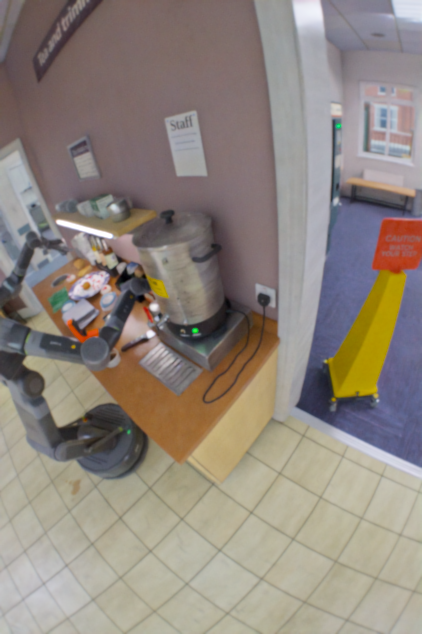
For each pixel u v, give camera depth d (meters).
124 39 0.503
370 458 1.218
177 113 0.629
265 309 0.962
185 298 0.763
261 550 0.953
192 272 0.713
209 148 0.654
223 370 0.903
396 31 1.290
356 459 1.240
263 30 0.321
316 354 1.902
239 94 0.486
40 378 0.871
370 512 0.969
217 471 1.052
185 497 1.253
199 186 0.780
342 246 3.042
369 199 3.948
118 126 0.817
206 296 0.792
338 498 1.092
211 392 0.841
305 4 0.271
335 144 1.804
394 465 1.131
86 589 0.741
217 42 0.404
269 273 0.829
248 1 0.284
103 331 0.765
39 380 0.864
